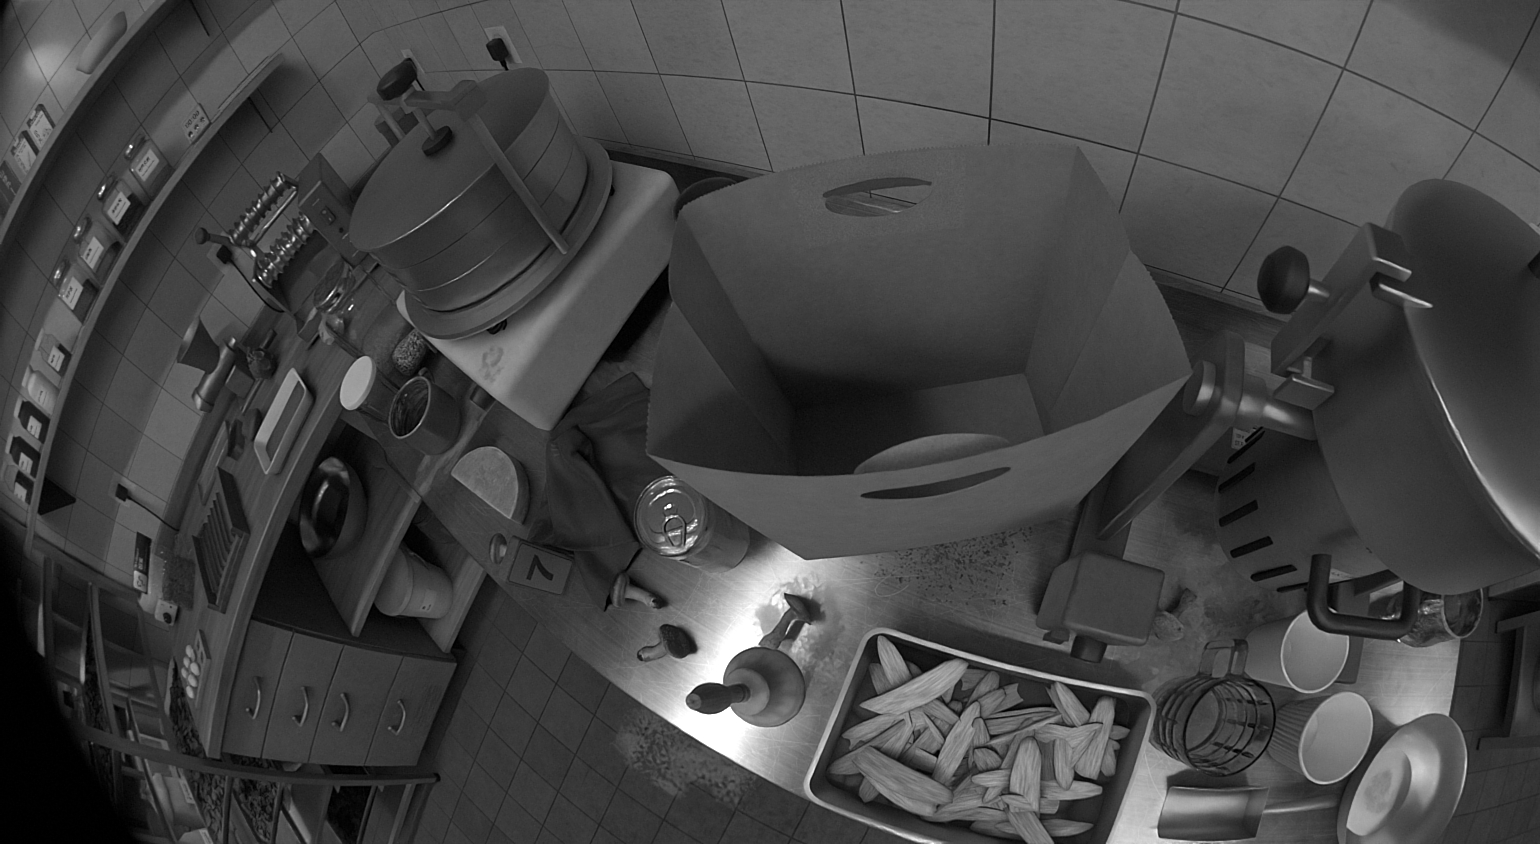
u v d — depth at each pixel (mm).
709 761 918
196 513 413
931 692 371
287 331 724
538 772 836
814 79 558
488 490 493
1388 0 245
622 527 479
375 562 763
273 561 567
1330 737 277
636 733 949
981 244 405
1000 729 353
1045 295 456
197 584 313
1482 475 111
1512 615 736
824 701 394
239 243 535
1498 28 195
